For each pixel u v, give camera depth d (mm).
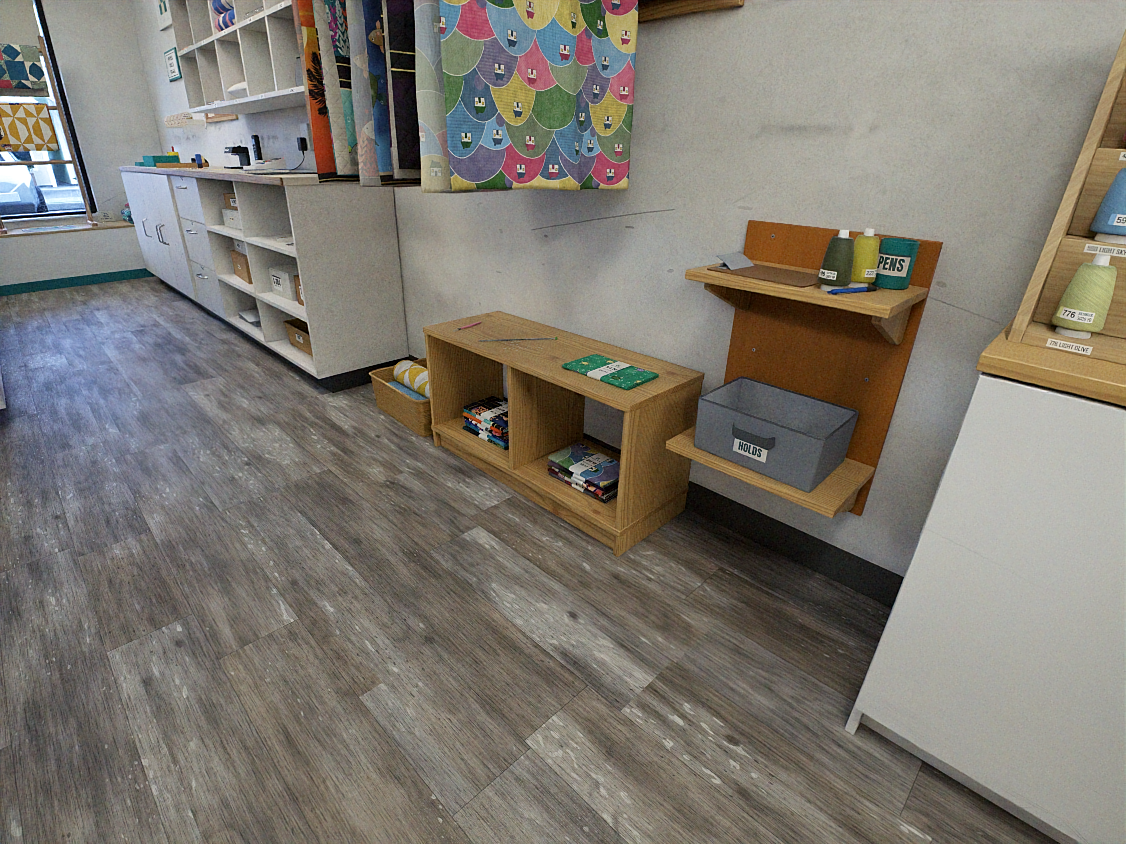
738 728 1072
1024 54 907
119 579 1395
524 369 1570
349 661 1195
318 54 1273
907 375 1196
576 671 1188
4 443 2024
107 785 929
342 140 1307
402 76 1056
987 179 997
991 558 782
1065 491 696
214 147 3884
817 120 1170
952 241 1065
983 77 955
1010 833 890
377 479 1869
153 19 4086
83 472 1856
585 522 1615
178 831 870
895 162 1093
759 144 1271
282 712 1077
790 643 1267
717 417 1283
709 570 1492
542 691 1141
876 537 1350
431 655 1217
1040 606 753
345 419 2281
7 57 3851
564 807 932
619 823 910
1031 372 686
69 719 1037
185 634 1243
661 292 1586
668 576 1468
